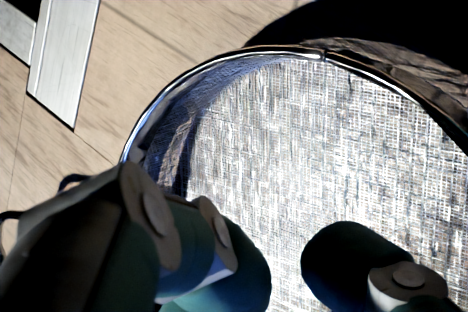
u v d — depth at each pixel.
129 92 0.263
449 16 0.178
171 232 0.101
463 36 0.177
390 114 0.195
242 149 0.233
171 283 0.107
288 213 0.227
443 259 0.194
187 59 0.240
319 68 0.207
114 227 0.083
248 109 0.228
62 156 0.300
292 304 0.233
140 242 0.086
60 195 0.096
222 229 0.130
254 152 0.230
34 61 0.298
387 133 0.197
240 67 0.212
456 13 0.177
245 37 0.222
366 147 0.201
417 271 0.140
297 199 0.223
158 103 0.215
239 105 0.228
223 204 0.243
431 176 0.191
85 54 0.275
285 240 0.230
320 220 0.217
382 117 0.195
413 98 0.159
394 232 0.201
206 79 0.217
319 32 0.204
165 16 0.242
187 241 0.107
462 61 0.178
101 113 0.277
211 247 0.119
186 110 0.232
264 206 0.233
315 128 0.212
